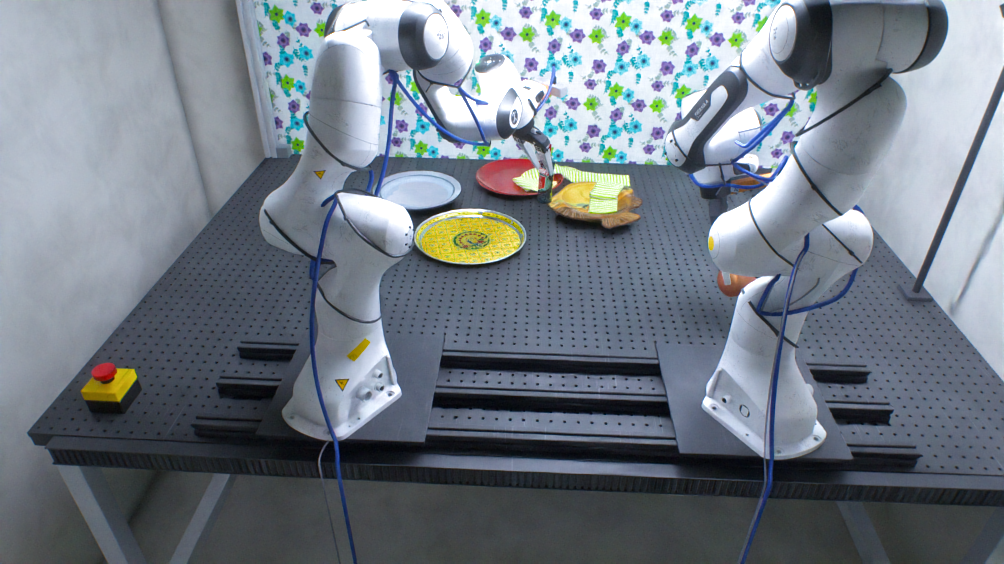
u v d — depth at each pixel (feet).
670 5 6.421
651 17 6.490
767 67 3.299
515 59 6.775
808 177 2.955
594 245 5.835
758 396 3.704
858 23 2.639
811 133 2.896
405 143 7.329
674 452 3.809
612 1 6.427
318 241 3.410
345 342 3.761
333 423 3.767
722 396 3.934
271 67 6.931
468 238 5.902
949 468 3.772
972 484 3.689
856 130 2.720
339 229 3.358
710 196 4.440
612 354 4.438
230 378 4.214
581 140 7.217
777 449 3.693
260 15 6.647
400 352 4.398
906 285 5.290
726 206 4.579
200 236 5.889
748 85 3.400
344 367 3.777
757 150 7.185
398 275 5.396
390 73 3.605
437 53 3.483
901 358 4.590
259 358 4.508
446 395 4.127
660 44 6.626
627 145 7.224
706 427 3.862
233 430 3.901
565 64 6.779
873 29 2.646
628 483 3.767
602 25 6.553
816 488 3.734
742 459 3.819
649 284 5.330
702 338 4.754
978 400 4.244
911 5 2.667
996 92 4.335
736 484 3.744
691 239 5.946
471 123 4.683
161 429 3.956
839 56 2.684
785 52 2.763
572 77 6.848
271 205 3.464
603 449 3.822
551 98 6.979
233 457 3.798
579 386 4.320
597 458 3.815
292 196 3.398
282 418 3.882
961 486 3.677
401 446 3.873
